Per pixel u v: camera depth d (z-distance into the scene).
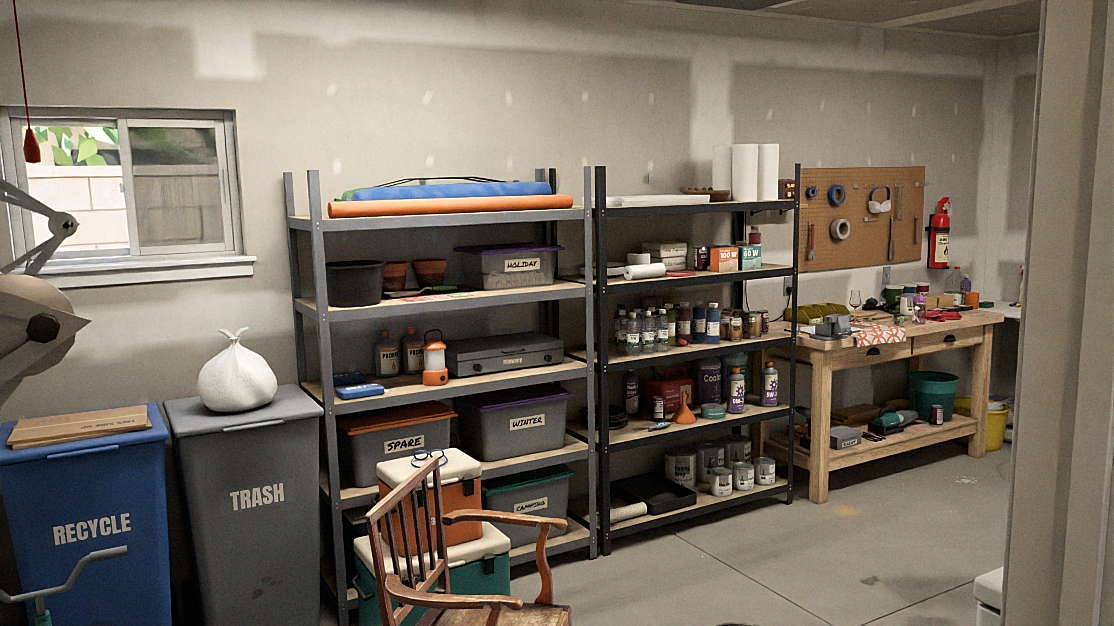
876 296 5.305
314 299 3.446
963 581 3.601
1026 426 0.838
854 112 5.001
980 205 5.704
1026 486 0.844
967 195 5.624
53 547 2.699
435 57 3.687
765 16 4.558
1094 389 0.767
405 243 3.729
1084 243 0.772
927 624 3.265
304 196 3.487
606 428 3.825
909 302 4.953
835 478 4.853
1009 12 4.602
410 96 3.654
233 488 2.951
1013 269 5.639
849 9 4.418
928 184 5.259
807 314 4.888
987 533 4.072
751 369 4.857
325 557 3.697
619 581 3.669
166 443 3.345
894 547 3.942
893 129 5.187
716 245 4.499
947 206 5.536
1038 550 0.840
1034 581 0.847
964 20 4.815
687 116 4.401
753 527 4.202
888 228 5.247
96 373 3.191
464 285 3.803
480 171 3.862
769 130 4.692
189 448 2.855
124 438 2.741
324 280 3.105
